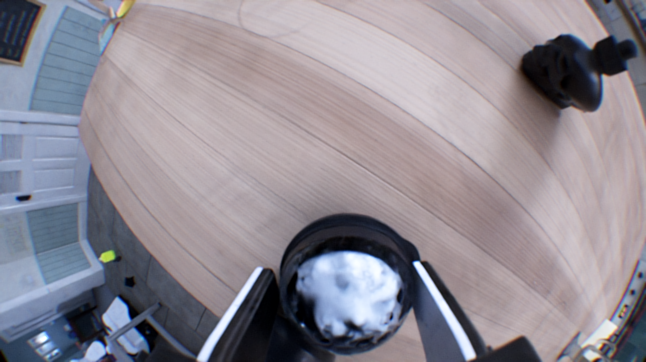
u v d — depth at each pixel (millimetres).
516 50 107
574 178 103
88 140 168
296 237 106
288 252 107
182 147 143
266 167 135
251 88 134
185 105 142
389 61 122
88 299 1459
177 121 143
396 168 125
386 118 125
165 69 144
